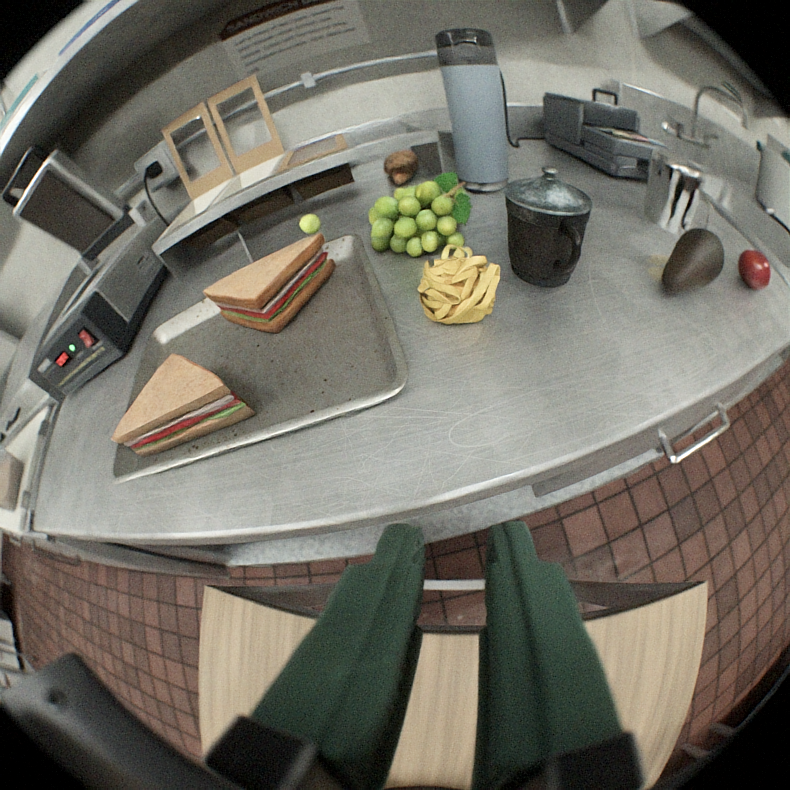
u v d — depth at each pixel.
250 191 0.367
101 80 0.162
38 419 0.420
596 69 0.322
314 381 0.250
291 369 0.264
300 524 0.191
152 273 0.474
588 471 0.271
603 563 0.743
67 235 0.348
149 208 0.461
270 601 0.245
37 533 0.362
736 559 0.474
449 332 0.244
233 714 0.151
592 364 0.196
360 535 0.781
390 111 0.501
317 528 0.193
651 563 0.670
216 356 0.307
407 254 0.318
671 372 0.171
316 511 0.193
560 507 0.895
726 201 0.408
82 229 0.365
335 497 0.195
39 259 0.469
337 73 0.384
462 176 0.363
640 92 0.300
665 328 0.191
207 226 0.442
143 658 0.817
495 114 0.260
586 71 0.339
